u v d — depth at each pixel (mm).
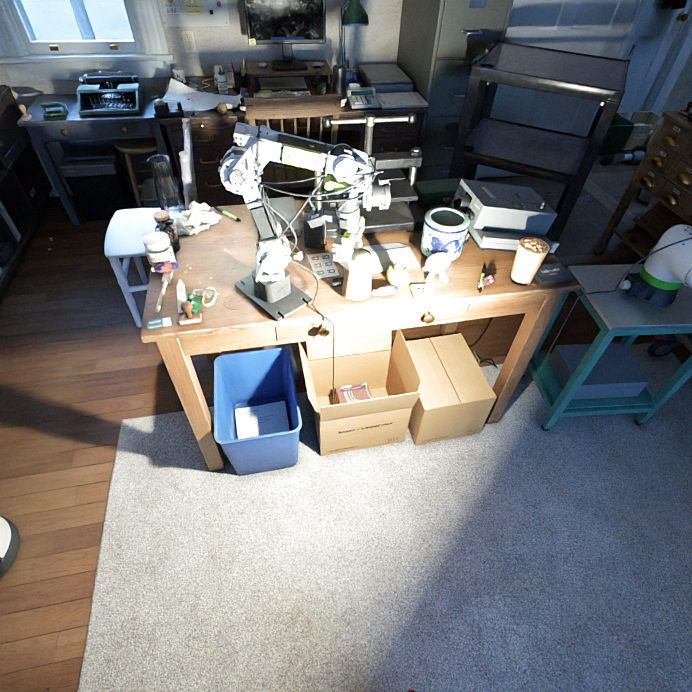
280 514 1632
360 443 1795
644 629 1417
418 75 2643
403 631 1391
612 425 1954
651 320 1479
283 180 2477
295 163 965
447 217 1419
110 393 1989
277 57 2836
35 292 2440
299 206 1617
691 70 4002
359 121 1335
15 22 2472
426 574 1507
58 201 3108
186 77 2771
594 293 1568
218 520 1609
